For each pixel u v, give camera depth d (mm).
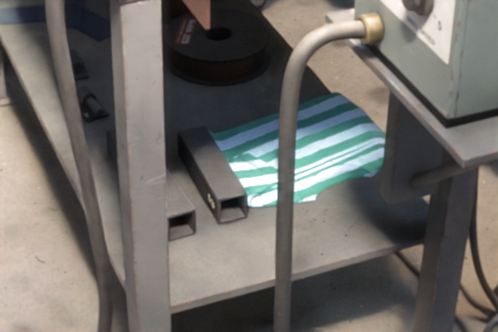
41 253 2283
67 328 2120
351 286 2223
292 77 1373
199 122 2171
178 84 2271
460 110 1291
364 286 2224
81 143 1551
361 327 2136
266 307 2175
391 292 2211
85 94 2179
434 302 1943
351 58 2871
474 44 1246
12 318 2137
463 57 1250
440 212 1850
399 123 1651
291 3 3084
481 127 1302
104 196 1994
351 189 2019
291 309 2172
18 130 2611
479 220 2384
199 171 1979
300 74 1374
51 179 2471
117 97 1523
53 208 2389
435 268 1907
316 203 1988
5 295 2185
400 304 2185
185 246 1895
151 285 1675
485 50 1257
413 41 1321
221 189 1931
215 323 2139
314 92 2256
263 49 2316
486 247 2317
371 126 2158
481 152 1265
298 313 2163
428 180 1672
